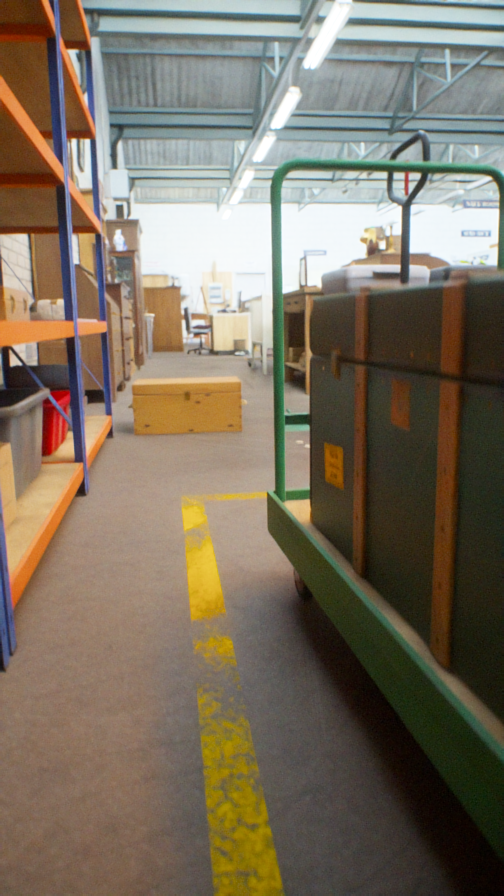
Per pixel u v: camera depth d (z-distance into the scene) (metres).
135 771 0.872
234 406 3.533
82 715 1.000
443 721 0.658
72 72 2.381
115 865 0.717
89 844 0.748
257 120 11.186
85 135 3.161
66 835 0.761
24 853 0.735
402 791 0.823
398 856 0.722
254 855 0.728
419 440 0.790
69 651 1.199
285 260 21.103
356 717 0.982
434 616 0.760
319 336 1.167
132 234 8.897
